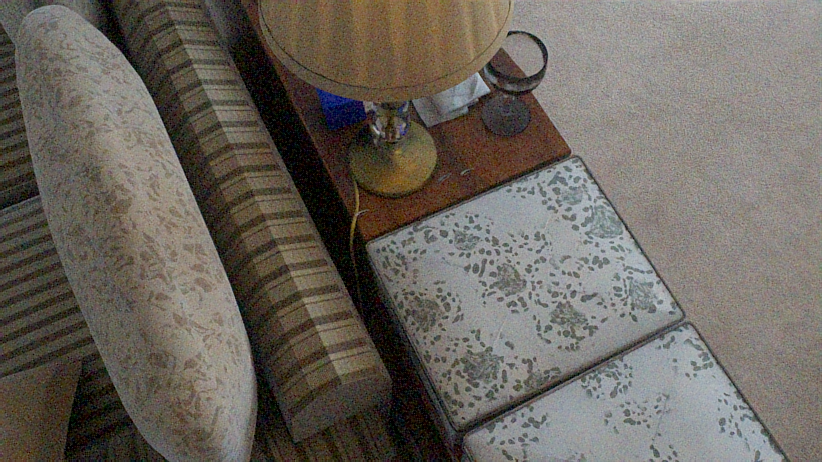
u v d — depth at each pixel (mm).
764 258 1973
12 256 1473
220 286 1010
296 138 1370
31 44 1127
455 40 770
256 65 1481
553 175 1154
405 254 1099
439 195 1143
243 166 1168
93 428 1335
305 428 1126
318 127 1195
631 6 2331
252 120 1237
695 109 2170
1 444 1096
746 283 1943
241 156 1178
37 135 1088
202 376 905
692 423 994
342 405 1111
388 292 1073
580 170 1158
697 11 2322
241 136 1204
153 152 1084
